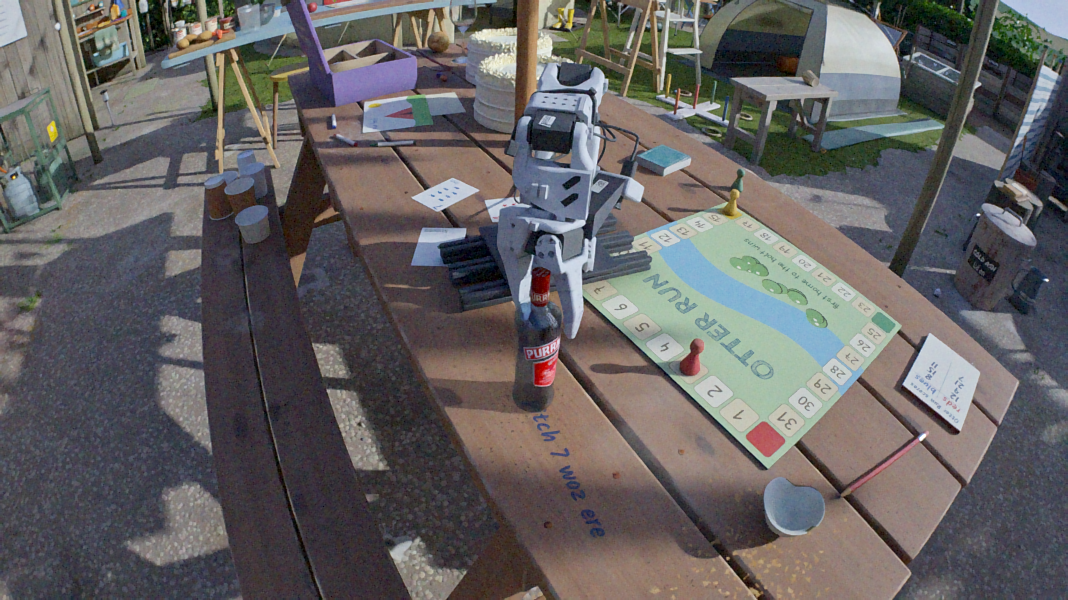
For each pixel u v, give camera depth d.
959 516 1.039
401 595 0.599
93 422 1.193
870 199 2.534
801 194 2.479
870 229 2.262
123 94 4.258
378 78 1.154
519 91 0.875
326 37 4.557
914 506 0.388
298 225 1.417
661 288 0.640
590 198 0.434
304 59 4.366
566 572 0.368
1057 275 2.101
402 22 4.431
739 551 0.377
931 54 6.336
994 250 1.636
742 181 0.895
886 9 7.442
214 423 0.785
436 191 0.812
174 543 0.966
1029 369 1.482
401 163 0.890
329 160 0.904
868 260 0.722
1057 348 1.578
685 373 0.529
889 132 3.620
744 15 4.232
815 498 0.382
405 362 1.514
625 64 4.177
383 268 0.657
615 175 0.446
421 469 1.238
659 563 0.373
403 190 0.815
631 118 1.101
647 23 5.482
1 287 1.655
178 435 1.222
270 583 0.582
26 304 1.578
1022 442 1.204
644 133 1.036
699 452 0.459
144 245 1.946
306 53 1.214
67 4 2.578
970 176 3.177
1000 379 0.513
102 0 4.370
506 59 1.060
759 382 0.522
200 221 2.099
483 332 0.575
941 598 0.859
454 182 0.836
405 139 0.973
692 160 0.948
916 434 0.461
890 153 3.216
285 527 0.657
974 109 5.797
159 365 1.416
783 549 0.374
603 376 0.532
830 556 0.362
